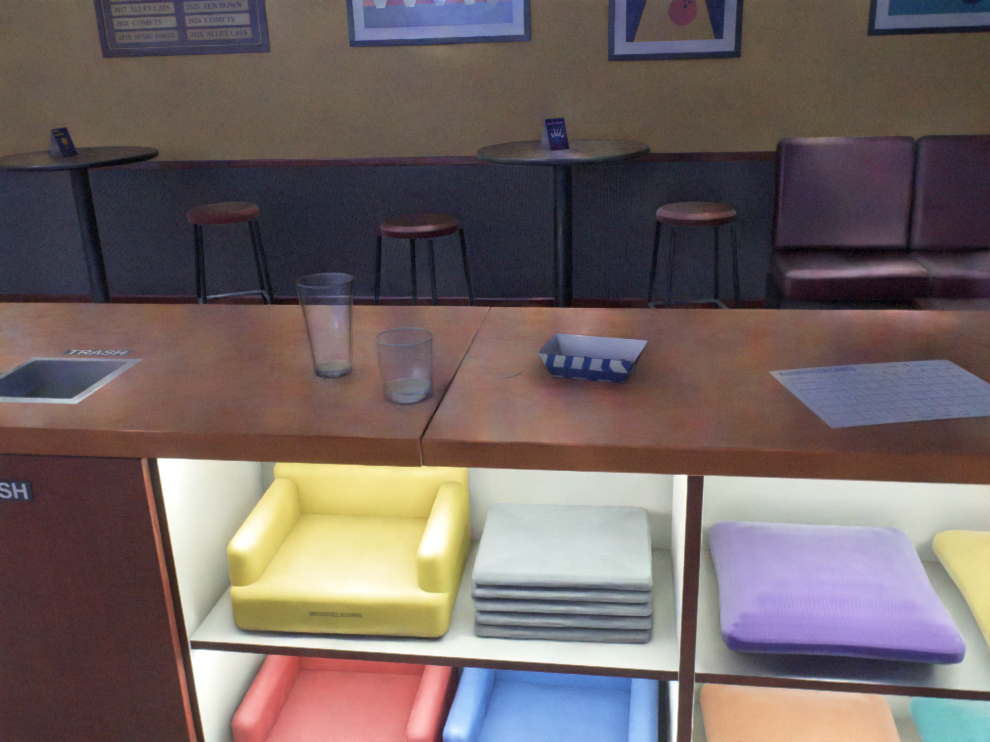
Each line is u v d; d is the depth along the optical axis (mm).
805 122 4727
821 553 1379
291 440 1226
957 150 4543
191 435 1246
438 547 1340
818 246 4742
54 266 5611
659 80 4760
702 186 4907
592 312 1715
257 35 4967
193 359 1534
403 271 5304
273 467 1653
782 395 1299
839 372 1372
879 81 4614
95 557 1342
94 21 5074
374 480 1547
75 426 1278
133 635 1380
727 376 1377
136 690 1416
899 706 1635
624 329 1611
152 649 1384
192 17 4984
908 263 4445
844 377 1351
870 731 1490
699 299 4640
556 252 4243
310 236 5313
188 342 1623
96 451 1276
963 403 1246
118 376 1467
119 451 1271
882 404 1251
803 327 1588
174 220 5399
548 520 1476
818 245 4739
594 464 1175
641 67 4751
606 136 4891
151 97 5172
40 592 1378
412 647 1360
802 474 1140
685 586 1241
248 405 1330
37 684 1441
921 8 4472
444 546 1352
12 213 5532
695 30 4649
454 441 1193
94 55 5138
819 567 1344
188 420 1285
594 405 1287
